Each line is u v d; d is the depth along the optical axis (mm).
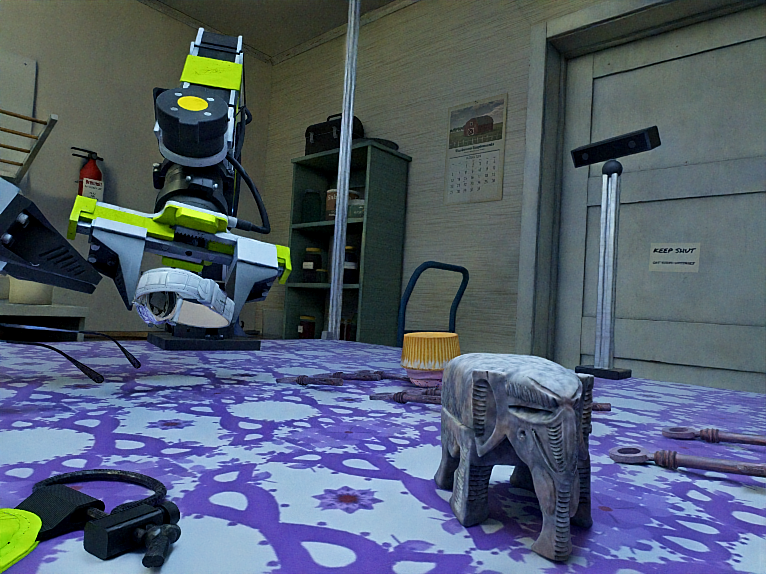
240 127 709
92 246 396
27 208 286
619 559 171
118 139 2432
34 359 554
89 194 2250
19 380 426
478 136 2081
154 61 2553
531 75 1931
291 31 2744
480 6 2124
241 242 464
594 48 1923
